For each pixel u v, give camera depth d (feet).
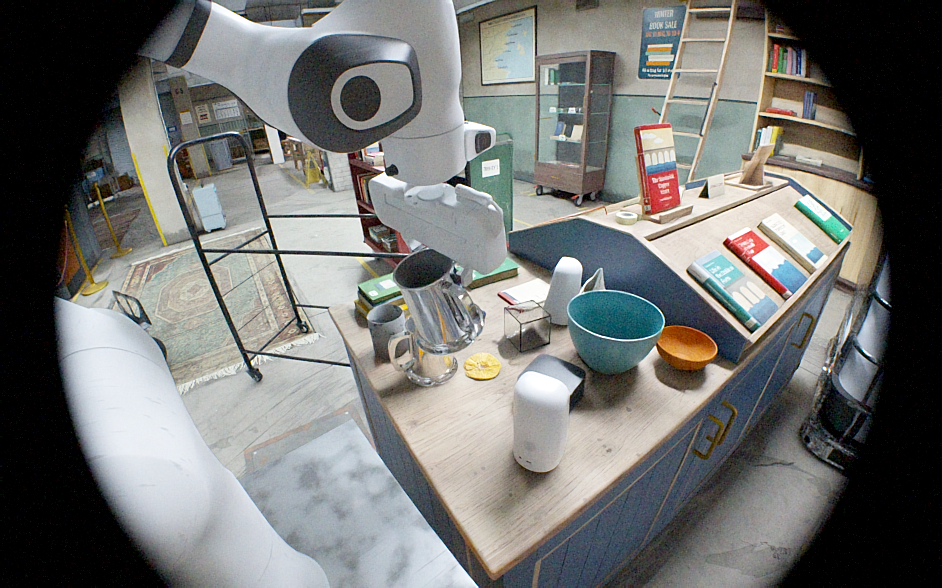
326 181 22.304
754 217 3.620
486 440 1.976
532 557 1.616
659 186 3.188
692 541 3.703
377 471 1.800
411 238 1.646
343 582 1.340
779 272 2.907
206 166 29.344
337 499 1.668
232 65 0.927
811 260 3.159
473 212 1.218
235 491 0.906
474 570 1.885
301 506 1.635
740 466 4.435
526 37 15.578
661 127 3.131
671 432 1.959
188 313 8.803
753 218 3.599
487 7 16.901
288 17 20.525
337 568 1.389
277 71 0.804
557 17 13.873
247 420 5.653
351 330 2.978
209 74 0.904
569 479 1.742
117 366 0.629
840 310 7.298
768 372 3.480
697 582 3.312
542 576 1.910
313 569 1.303
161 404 0.615
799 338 4.052
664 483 2.626
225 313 5.712
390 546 1.471
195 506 0.553
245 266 11.232
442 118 1.082
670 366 2.390
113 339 0.712
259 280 10.240
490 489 1.724
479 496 1.695
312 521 1.570
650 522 3.049
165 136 12.957
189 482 0.549
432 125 1.078
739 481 4.252
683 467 2.715
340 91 0.805
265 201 18.964
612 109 13.414
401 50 0.860
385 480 1.754
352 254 4.602
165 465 0.516
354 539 1.499
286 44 0.810
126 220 18.971
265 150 42.748
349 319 3.127
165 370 0.791
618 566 3.131
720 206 3.513
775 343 2.986
